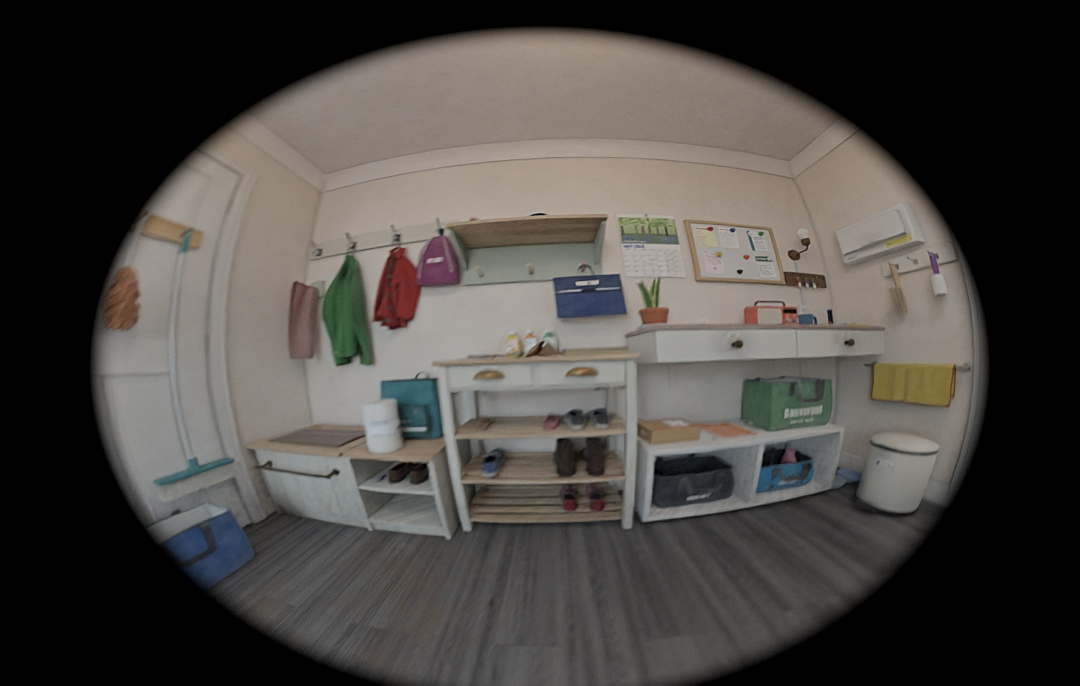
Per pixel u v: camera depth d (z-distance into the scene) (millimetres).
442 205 1084
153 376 485
